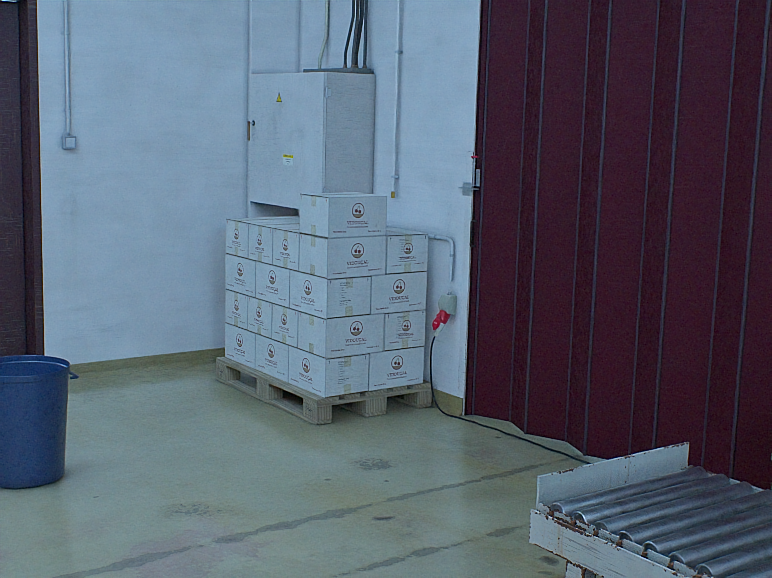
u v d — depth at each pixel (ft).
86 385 22.043
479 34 19.521
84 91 21.832
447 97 20.313
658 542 8.189
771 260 15.189
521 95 19.227
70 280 22.220
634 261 17.363
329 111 21.580
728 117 15.779
